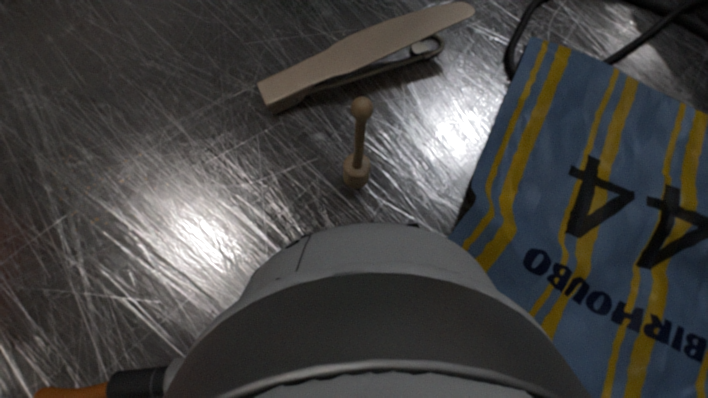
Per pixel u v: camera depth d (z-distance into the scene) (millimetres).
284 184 304
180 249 287
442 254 97
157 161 304
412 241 99
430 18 306
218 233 291
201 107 318
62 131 306
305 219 298
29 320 269
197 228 292
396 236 101
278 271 96
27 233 284
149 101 317
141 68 324
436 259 93
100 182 297
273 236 293
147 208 293
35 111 309
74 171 298
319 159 311
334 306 52
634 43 346
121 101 315
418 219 303
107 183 297
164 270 282
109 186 296
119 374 95
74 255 282
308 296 55
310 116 321
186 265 284
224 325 60
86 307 273
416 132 322
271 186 303
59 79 317
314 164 310
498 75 341
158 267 283
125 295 276
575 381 53
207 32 337
